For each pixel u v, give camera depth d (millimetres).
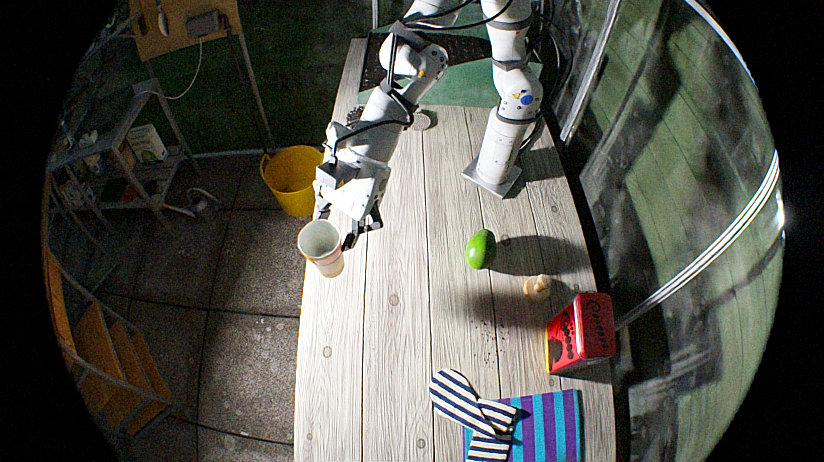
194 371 1370
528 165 979
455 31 1293
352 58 1242
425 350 701
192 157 1856
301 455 567
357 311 739
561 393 648
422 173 942
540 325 734
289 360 1456
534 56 989
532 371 679
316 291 758
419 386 661
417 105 558
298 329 1536
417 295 764
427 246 846
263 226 1813
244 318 1540
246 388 1364
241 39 1302
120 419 926
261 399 1346
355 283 772
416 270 795
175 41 1195
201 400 1298
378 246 823
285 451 1229
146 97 1276
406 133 1021
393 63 483
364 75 1110
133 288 1555
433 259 811
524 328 730
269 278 1660
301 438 587
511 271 802
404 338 713
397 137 554
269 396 1358
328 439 592
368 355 690
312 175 1953
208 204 1748
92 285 1511
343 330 715
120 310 1466
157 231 1761
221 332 1491
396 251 818
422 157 973
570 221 884
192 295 1576
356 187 575
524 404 638
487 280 789
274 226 1816
